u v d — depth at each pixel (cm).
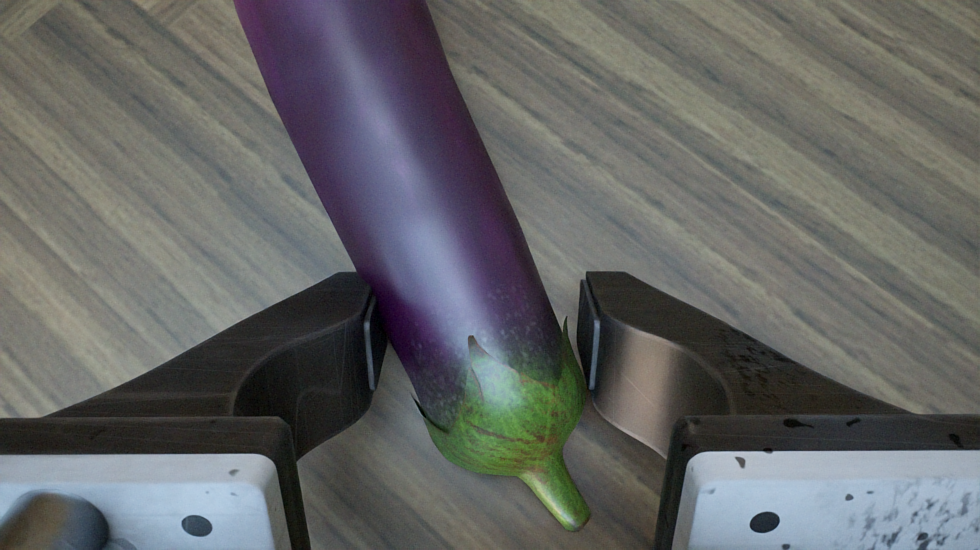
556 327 12.6
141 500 6.1
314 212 16.0
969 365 14.6
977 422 6.9
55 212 16.1
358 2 12.7
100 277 15.6
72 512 6.0
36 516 5.8
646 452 14.2
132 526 6.3
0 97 17.1
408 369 12.5
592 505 13.9
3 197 16.3
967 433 6.8
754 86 16.6
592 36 17.1
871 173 15.9
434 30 14.0
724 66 16.8
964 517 6.4
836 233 15.5
